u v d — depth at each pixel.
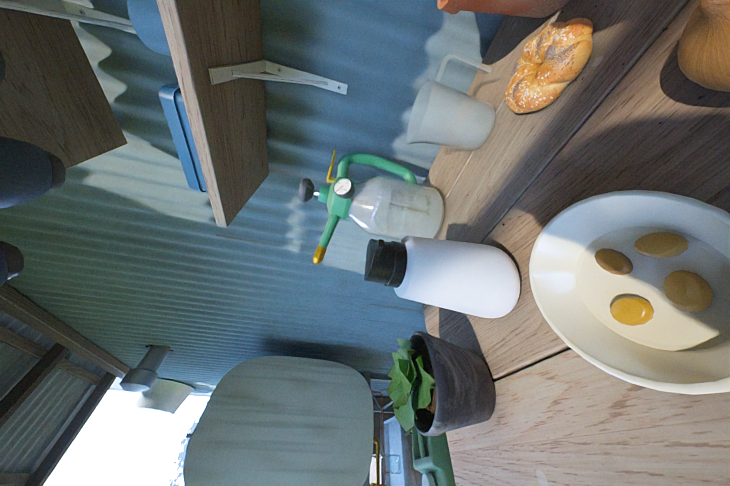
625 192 0.131
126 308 1.047
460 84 0.431
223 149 0.325
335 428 0.972
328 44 0.392
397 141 0.496
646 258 0.133
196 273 0.837
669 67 0.144
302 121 0.469
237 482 0.800
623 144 0.160
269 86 0.435
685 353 0.111
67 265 0.840
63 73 0.365
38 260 0.800
